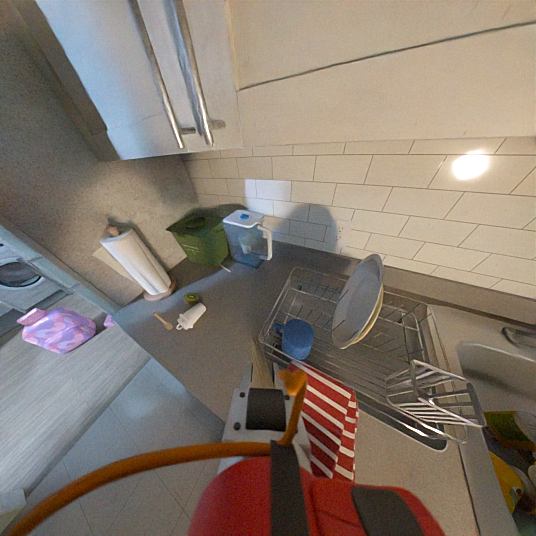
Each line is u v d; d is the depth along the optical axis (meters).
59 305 1.864
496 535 0.208
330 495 0.070
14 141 0.321
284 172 0.512
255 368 0.234
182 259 0.835
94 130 0.376
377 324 0.472
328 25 0.127
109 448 0.907
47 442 0.942
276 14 0.136
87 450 0.905
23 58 0.302
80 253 0.470
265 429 0.116
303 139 0.185
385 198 0.423
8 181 0.329
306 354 0.376
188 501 0.743
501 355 0.388
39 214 0.380
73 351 1.401
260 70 0.167
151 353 0.474
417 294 0.539
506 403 0.424
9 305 1.703
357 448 0.293
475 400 0.227
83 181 0.434
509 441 0.351
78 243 0.460
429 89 0.120
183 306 0.601
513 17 0.090
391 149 0.355
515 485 0.289
